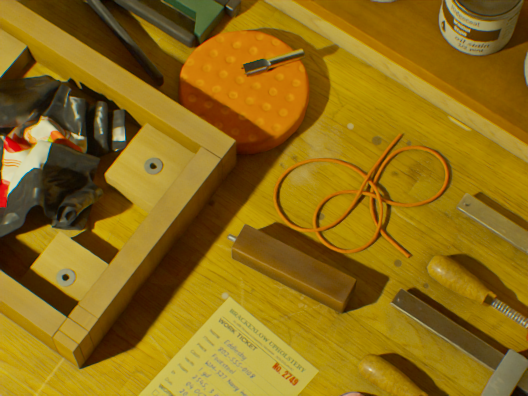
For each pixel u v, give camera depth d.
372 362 1.599
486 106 1.317
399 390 1.593
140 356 1.626
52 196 1.647
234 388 1.614
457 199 1.707
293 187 1.707
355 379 1.623
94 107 1.700
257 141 1.697
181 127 1.654
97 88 1.702
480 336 1.645
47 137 1.683
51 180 1.641
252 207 1.696
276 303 1.653
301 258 1.635
